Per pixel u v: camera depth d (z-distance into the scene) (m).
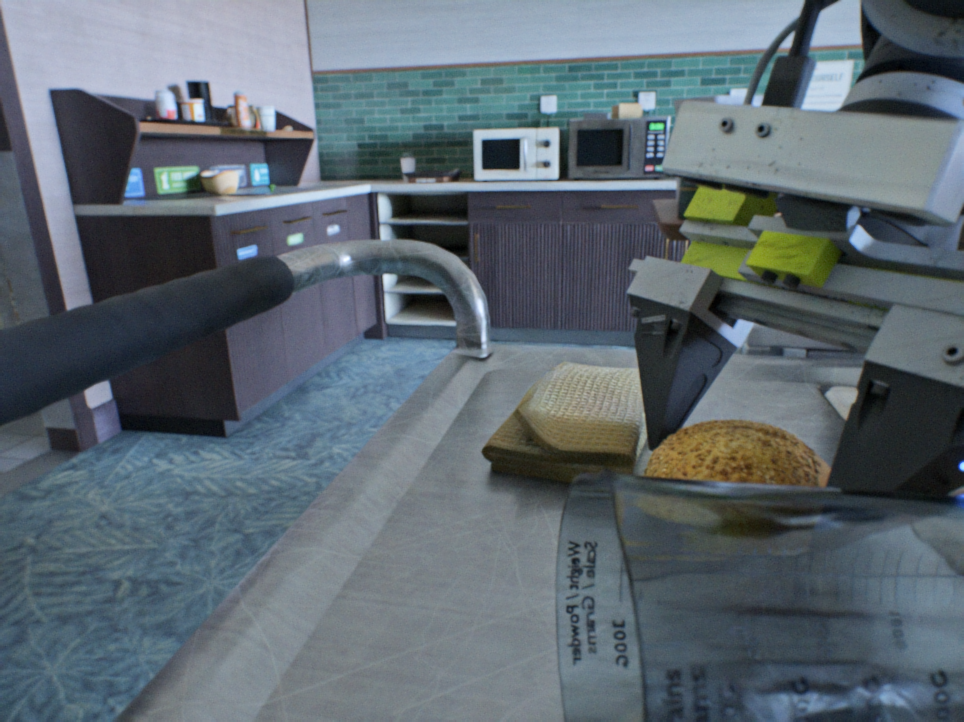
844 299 0.234
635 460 0.309
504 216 3.615
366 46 4.072
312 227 3.107
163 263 2.440
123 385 2.650
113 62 2.609
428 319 3.971
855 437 0.216
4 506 2.145
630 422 0.315
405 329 4.027
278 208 2.799
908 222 0.189
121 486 2.262
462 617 0.216
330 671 0.194
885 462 0.207
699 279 0.284
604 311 3.659
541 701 0.182
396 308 4.136
